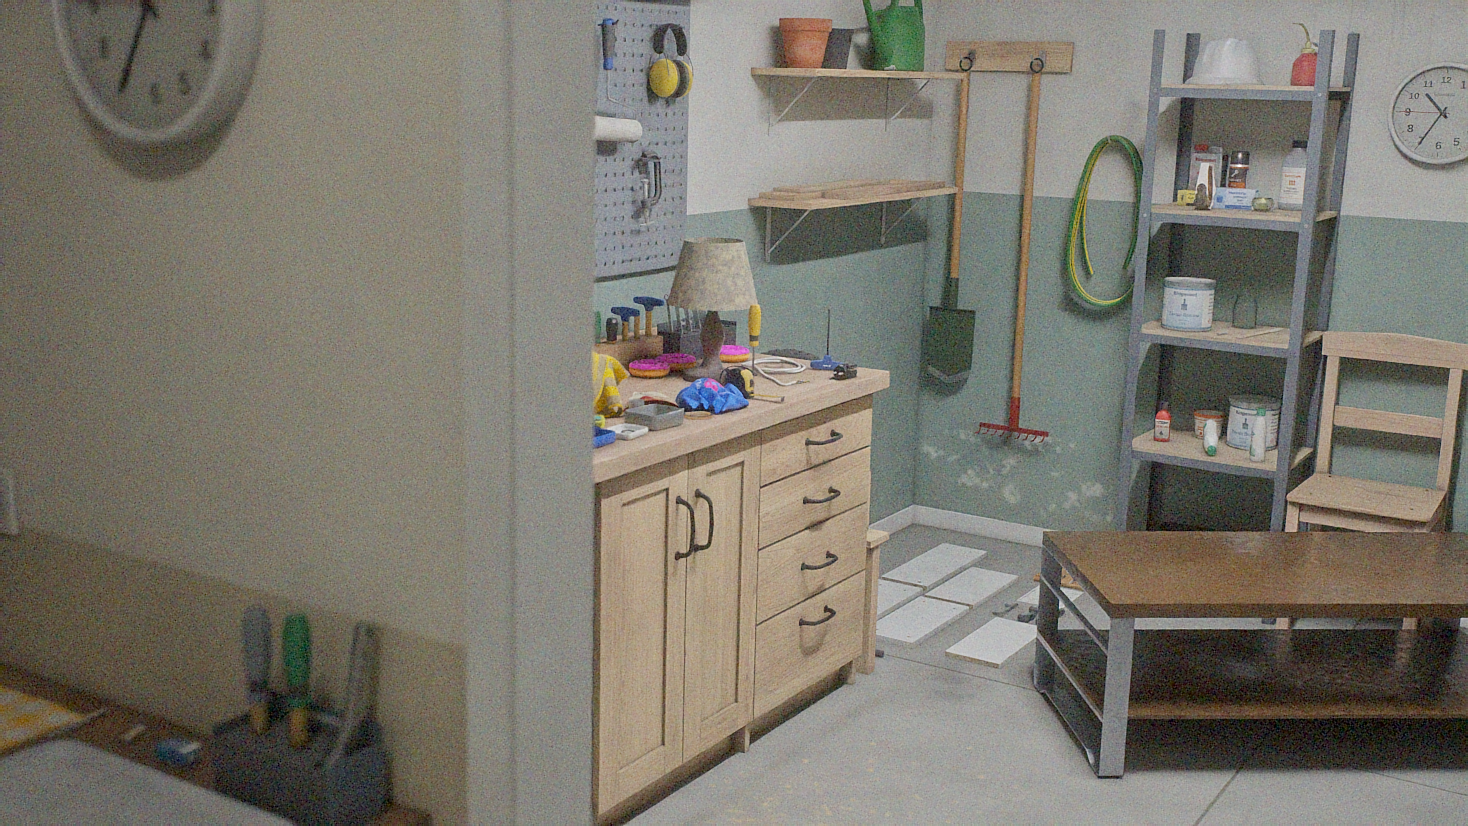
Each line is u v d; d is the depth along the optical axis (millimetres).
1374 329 5001
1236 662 4176
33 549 2053
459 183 1564
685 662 3602
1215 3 5103
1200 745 4049
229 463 1819
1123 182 5355
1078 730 4045
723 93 4541
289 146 1684
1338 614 3796
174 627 1922
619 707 3402
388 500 1689
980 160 5620
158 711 1965
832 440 3963
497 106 1504
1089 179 5349
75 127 1870
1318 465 5066
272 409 1765
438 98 1561
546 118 1552
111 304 1888
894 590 5149
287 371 1742
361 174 1634
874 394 5595
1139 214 4977
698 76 4425
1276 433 5110
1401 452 5016
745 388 3802
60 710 1975
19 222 1958
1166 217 4936
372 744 1716
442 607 1671
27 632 2090
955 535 5842
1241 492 5308
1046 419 5642
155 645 1948
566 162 1587
